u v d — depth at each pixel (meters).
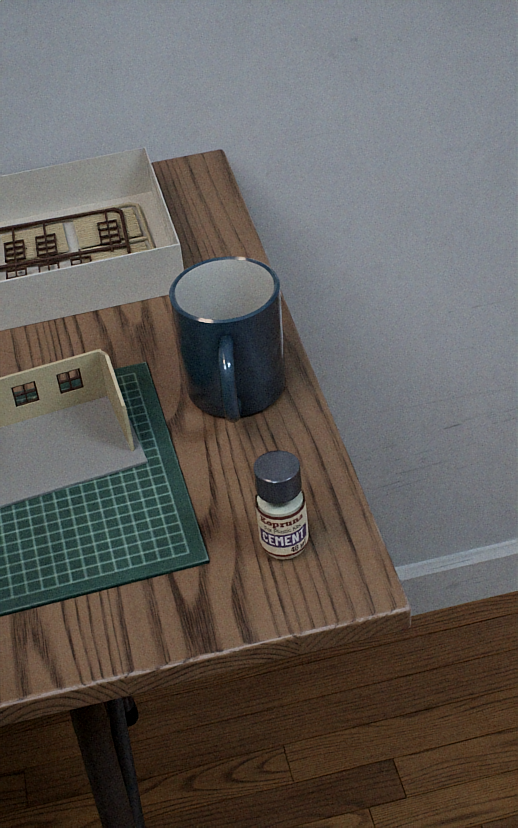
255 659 0.830
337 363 1.506
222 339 0.923
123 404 0.928
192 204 1.209
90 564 0.880
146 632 0.836
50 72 1.210
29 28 1.180
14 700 0.806
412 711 1.686
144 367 1.032
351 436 1.583
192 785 1.631
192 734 1.688
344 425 1.569
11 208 1.205
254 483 0.929
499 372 1.572
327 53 1.261
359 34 1.256
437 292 1.474
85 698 0.816
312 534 0.888
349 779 1.619
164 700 1.731
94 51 1.207
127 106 1.249
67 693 0.810
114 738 1.397
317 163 1.335
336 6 1.233
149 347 1.055
